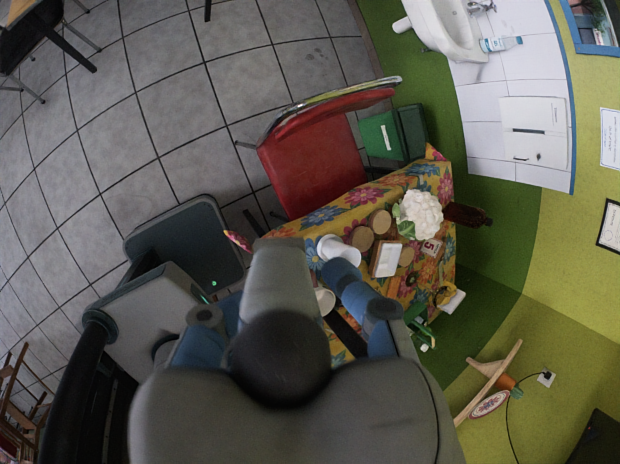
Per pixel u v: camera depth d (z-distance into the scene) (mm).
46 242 669
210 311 105
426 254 798
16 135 371
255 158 1169
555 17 243
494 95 730
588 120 379
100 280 911
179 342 83
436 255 759
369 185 766
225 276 1027
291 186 841
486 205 1092
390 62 1144
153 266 780
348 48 1172
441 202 817
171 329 366
